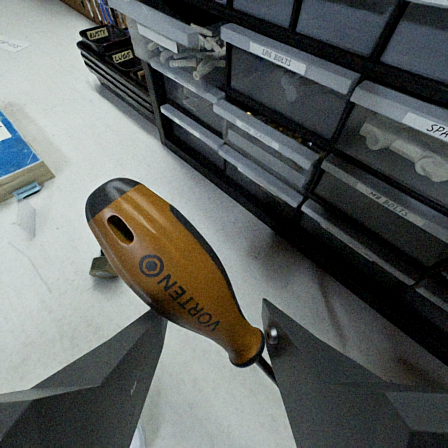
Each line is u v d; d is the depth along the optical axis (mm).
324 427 65
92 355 73
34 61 544
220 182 337
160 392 217
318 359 72
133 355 79
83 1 650
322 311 259
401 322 241
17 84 491
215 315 92
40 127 419
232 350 102
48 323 246
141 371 85
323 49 158
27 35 612
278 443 200
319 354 75
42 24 652
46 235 302
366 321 254
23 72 517
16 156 335
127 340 81
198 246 90
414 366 233
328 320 254
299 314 257
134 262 81
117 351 75
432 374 231
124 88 393
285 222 297
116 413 70
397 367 232
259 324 251
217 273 93
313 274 282
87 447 59
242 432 203
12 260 283
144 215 82
